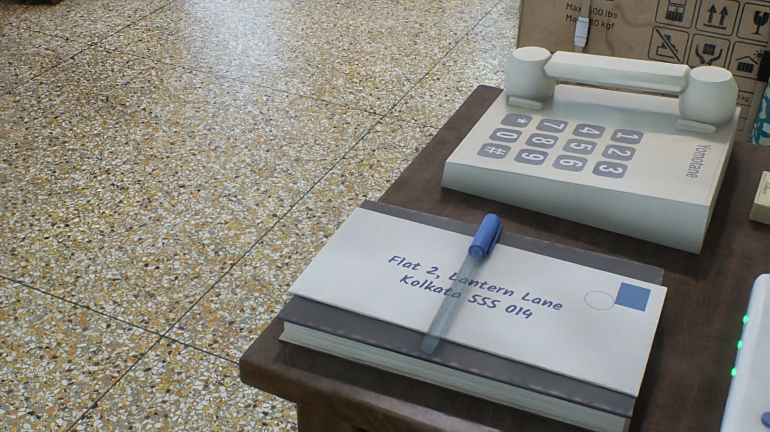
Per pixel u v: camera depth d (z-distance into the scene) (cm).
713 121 73.3
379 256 61.5
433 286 59.0
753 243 67.3
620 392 51.7
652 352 57.4
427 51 258.0
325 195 196.0
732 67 190.1
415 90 237.9
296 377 55.1
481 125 76.7
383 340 54.9
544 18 202.8
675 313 60.6
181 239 181.9
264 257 177.5
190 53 254.3
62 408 144.2
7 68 244.5
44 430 140.4
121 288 169.0
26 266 173.9
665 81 73.7
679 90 73.4
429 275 59.9
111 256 176.9
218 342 157.3
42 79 239.4
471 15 280.5
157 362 153.0
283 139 215.6
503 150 72.7
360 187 198.9
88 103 228.8
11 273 172.0
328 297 57.9
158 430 140.7
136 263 175.3
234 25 271.1
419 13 281.1
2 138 213.7
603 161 70.2
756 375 51.6
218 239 182.2
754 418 48.9
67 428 140.8
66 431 140.3
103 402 145.4
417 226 64.5
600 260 61.9
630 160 70.1
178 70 245.3
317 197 195.3
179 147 211.7
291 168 204.9
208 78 241.6
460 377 53.8
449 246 62.6
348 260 61.1
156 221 186.9
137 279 171.2
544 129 75.3
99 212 189.2
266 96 233.6
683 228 65.6
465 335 55.1
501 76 245.6
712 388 54.9
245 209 191.1
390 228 64.2
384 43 262.1
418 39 264.8
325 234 184.2
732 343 58.2
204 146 212.2
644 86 74.5
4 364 152.1
